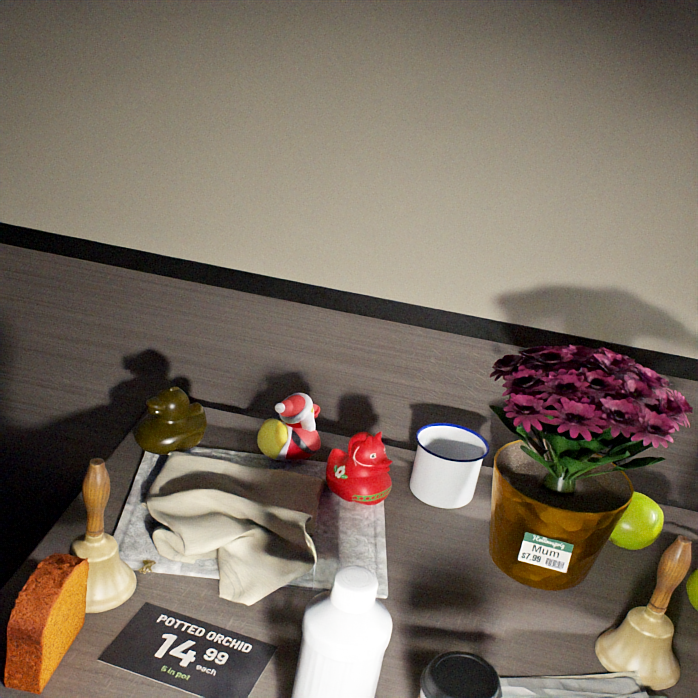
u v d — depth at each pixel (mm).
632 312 1243
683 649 1051
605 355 1069
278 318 1331
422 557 1127
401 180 1223
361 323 1312
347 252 1276
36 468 1515
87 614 974
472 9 1125
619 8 1098
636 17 1099
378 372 1339
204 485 1178
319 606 808
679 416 1018
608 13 1102
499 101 1162
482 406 1333
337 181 1238
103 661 921
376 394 1355
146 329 1376
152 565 1046
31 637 849
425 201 1228
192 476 1186
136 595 1007
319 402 1376
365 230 1259
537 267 1239
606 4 1099
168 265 1327
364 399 1361
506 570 1113
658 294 1227
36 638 849
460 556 1139
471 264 1253
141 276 1342
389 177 1224
